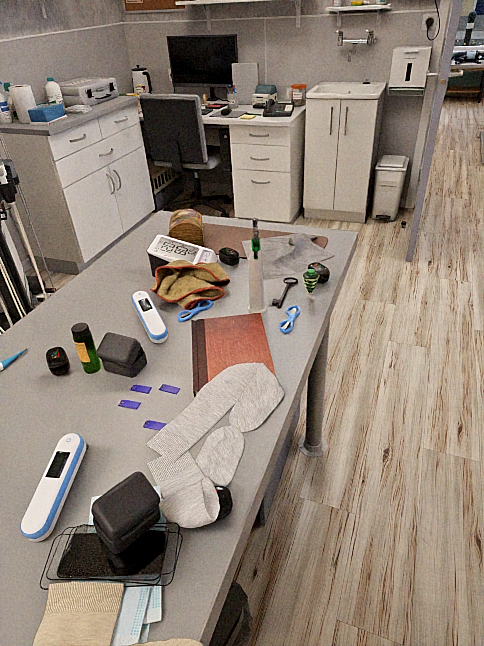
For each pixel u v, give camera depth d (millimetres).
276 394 789
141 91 3398
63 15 2956
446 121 5474
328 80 3214
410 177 3378
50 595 538
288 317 991
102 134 2789
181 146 3095
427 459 1680
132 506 561
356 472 1650
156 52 3524
